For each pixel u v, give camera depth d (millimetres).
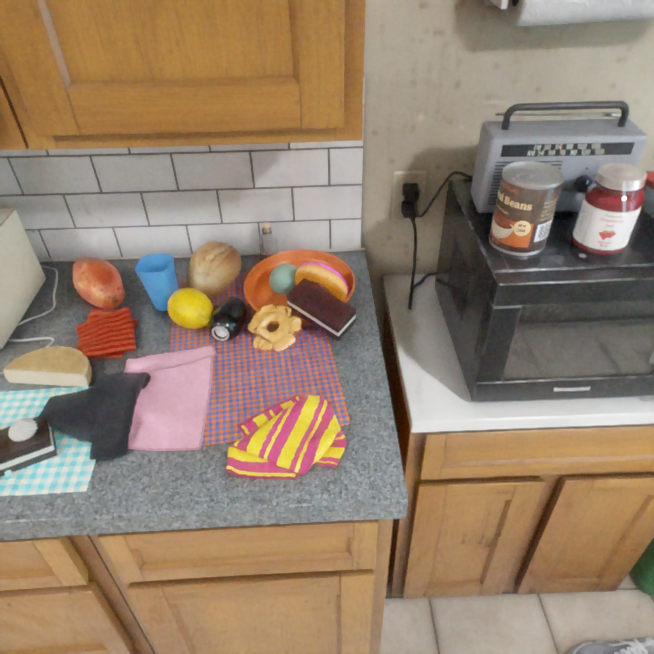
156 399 889
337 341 993
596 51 991
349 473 777
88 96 692
